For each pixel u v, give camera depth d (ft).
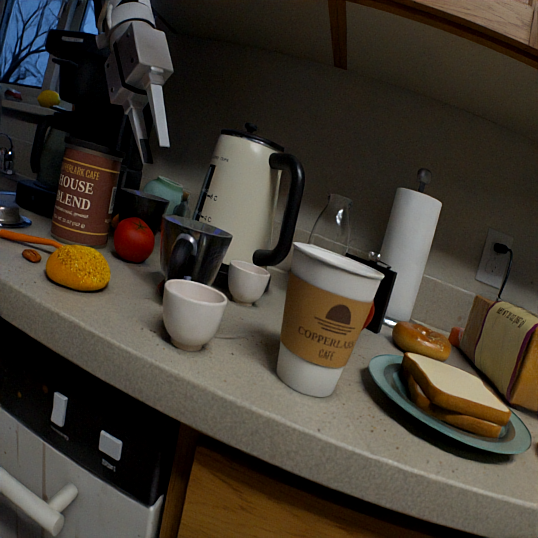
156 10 2.566
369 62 2.429
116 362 0.998
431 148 2.641
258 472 1.018
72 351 1.033
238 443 0.938
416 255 2.280
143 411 1.087
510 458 1.008
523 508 0.784
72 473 1.212
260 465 1.050
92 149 1.642
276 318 1.712
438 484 0.831
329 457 0.887
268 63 2.848
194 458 1.056
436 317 2.691
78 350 1.027
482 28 1.539
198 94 3.002
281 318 1.737
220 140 1.962
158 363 0.973
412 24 1.749
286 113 2.859
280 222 2.896
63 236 1.702
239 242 1.918
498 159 2.528
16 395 1.223
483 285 2.648
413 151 2.675
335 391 1.159
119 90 1.483
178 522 1.177
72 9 3.581
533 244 2.523
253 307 1.762
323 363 1.041
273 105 2.875
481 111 2.417
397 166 2.714
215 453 1.040
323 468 0.893
